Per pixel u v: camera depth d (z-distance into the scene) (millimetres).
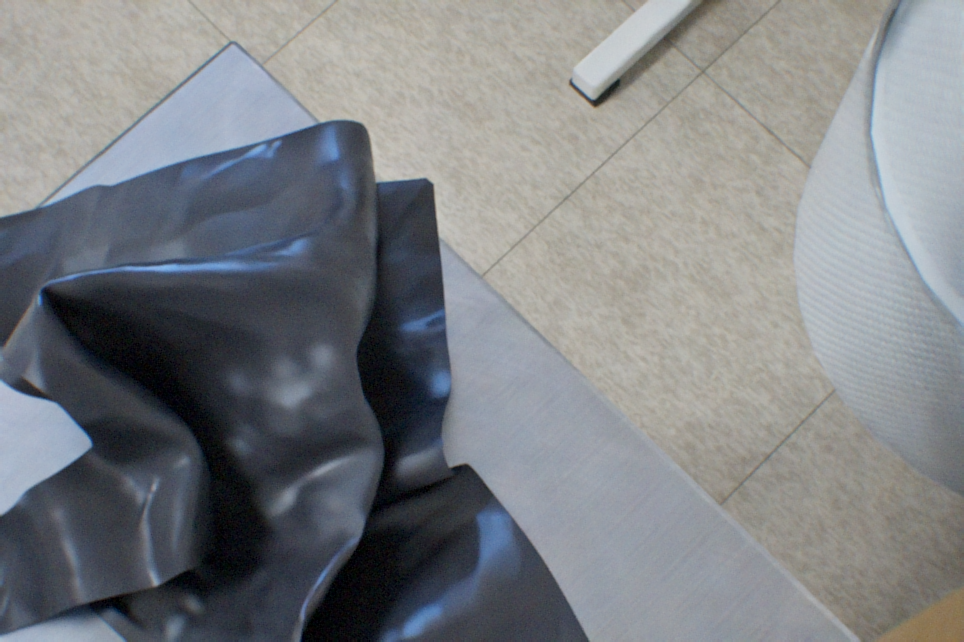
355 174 714
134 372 698
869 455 1591
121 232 727
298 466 678
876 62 1379
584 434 714
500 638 679
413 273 732
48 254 735
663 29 1682
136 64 1709
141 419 654
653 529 702
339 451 674
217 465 684
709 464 1589
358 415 665
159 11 1726
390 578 686
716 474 1586
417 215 740
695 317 1631
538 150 1681
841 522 1573
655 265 1646
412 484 679
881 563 1562
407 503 701
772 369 1616
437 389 703
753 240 1653
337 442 671
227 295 659
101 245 728
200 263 661
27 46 1715
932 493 1581
